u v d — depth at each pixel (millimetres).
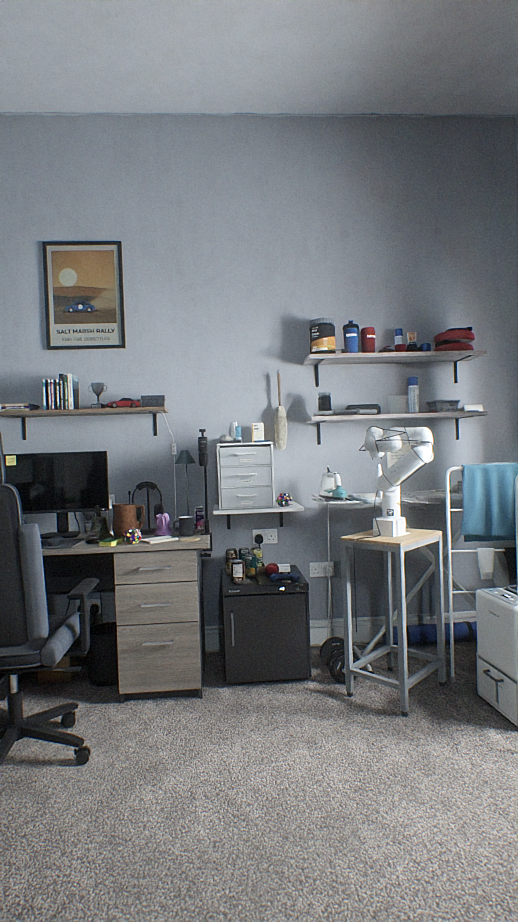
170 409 2994
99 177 2950
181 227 2983
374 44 2517
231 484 2668
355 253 3048
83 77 2665
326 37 2464
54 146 2932
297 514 3050
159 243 2976
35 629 1739
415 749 1961
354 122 3036
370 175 3047
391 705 2307
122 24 2349
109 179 2953
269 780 1806
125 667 2395
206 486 2726
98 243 2937
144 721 2243
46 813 1677
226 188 2995
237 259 3005
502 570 2498
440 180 3073
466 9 2335
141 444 2987
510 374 3118
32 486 2755
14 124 2916
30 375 2942
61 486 2764
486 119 3085
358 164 3041
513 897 1303
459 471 3107
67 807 1702
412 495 2611
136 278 2971
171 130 2971
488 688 2260
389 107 2983
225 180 2994
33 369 2943
